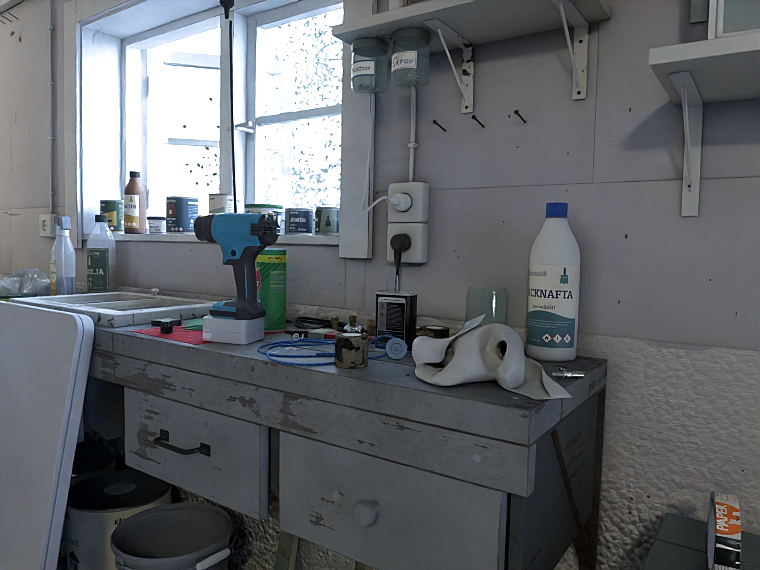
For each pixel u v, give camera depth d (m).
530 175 1.070
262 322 1.123
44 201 2.138
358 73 1.098
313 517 0.894
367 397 0.811
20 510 1.205
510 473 0.694
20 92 2.215
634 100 0.961
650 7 0.940
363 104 1.258
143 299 1.576
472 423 0.718
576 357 1.008
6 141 2.301
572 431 0.882
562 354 0.957
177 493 1.741
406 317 1.009
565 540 0.886
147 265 1.775
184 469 1.077
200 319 1.326
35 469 1.194
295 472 0.912
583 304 1.024
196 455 1.055
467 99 1.129
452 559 0.755
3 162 2.324
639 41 0.952
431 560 0.773
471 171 1.138
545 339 0.961
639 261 0.968
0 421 1.311
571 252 0.950
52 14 2.054
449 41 1.100
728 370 0.901
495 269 1.118
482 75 1.117
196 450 1.028
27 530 1.178
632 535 0.995
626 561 1.001
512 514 0.727
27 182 2.210
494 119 1.106
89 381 1.307
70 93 1.964
